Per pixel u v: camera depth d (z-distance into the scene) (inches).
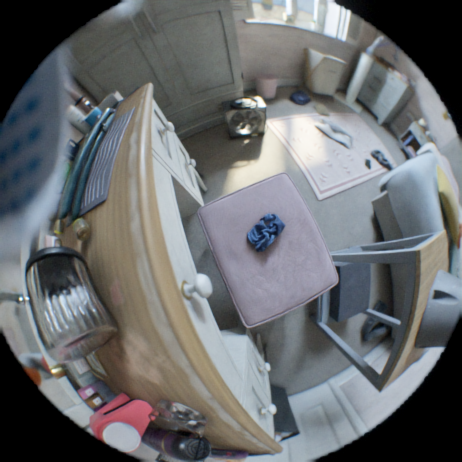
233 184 36.95
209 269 33.64
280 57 27.55
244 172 37.18
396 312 16.22
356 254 13.29
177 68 17.94
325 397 12.68
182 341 3.69
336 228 30.43
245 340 13.00
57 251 2.65
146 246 4.50
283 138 37.53
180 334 3.78
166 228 7.36
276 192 15.90
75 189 5.29
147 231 4.67
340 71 20.06
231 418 2.31
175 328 3.81
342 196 31.55
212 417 2.41
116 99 8.82
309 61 23.62
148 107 7.39
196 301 7.20
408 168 9.96
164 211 7.81
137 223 4.74
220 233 16.19
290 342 26.51
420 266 3.32
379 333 17.14
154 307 4.03
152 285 4.19
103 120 6.19
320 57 17.57
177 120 35.47
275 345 27.01
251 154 38.05
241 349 11.35
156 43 8.80
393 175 14.64
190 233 36.14
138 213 4.82
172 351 3.60
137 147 5.74
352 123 35.15
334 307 20.22
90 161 6.05
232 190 36.65
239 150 38.93
